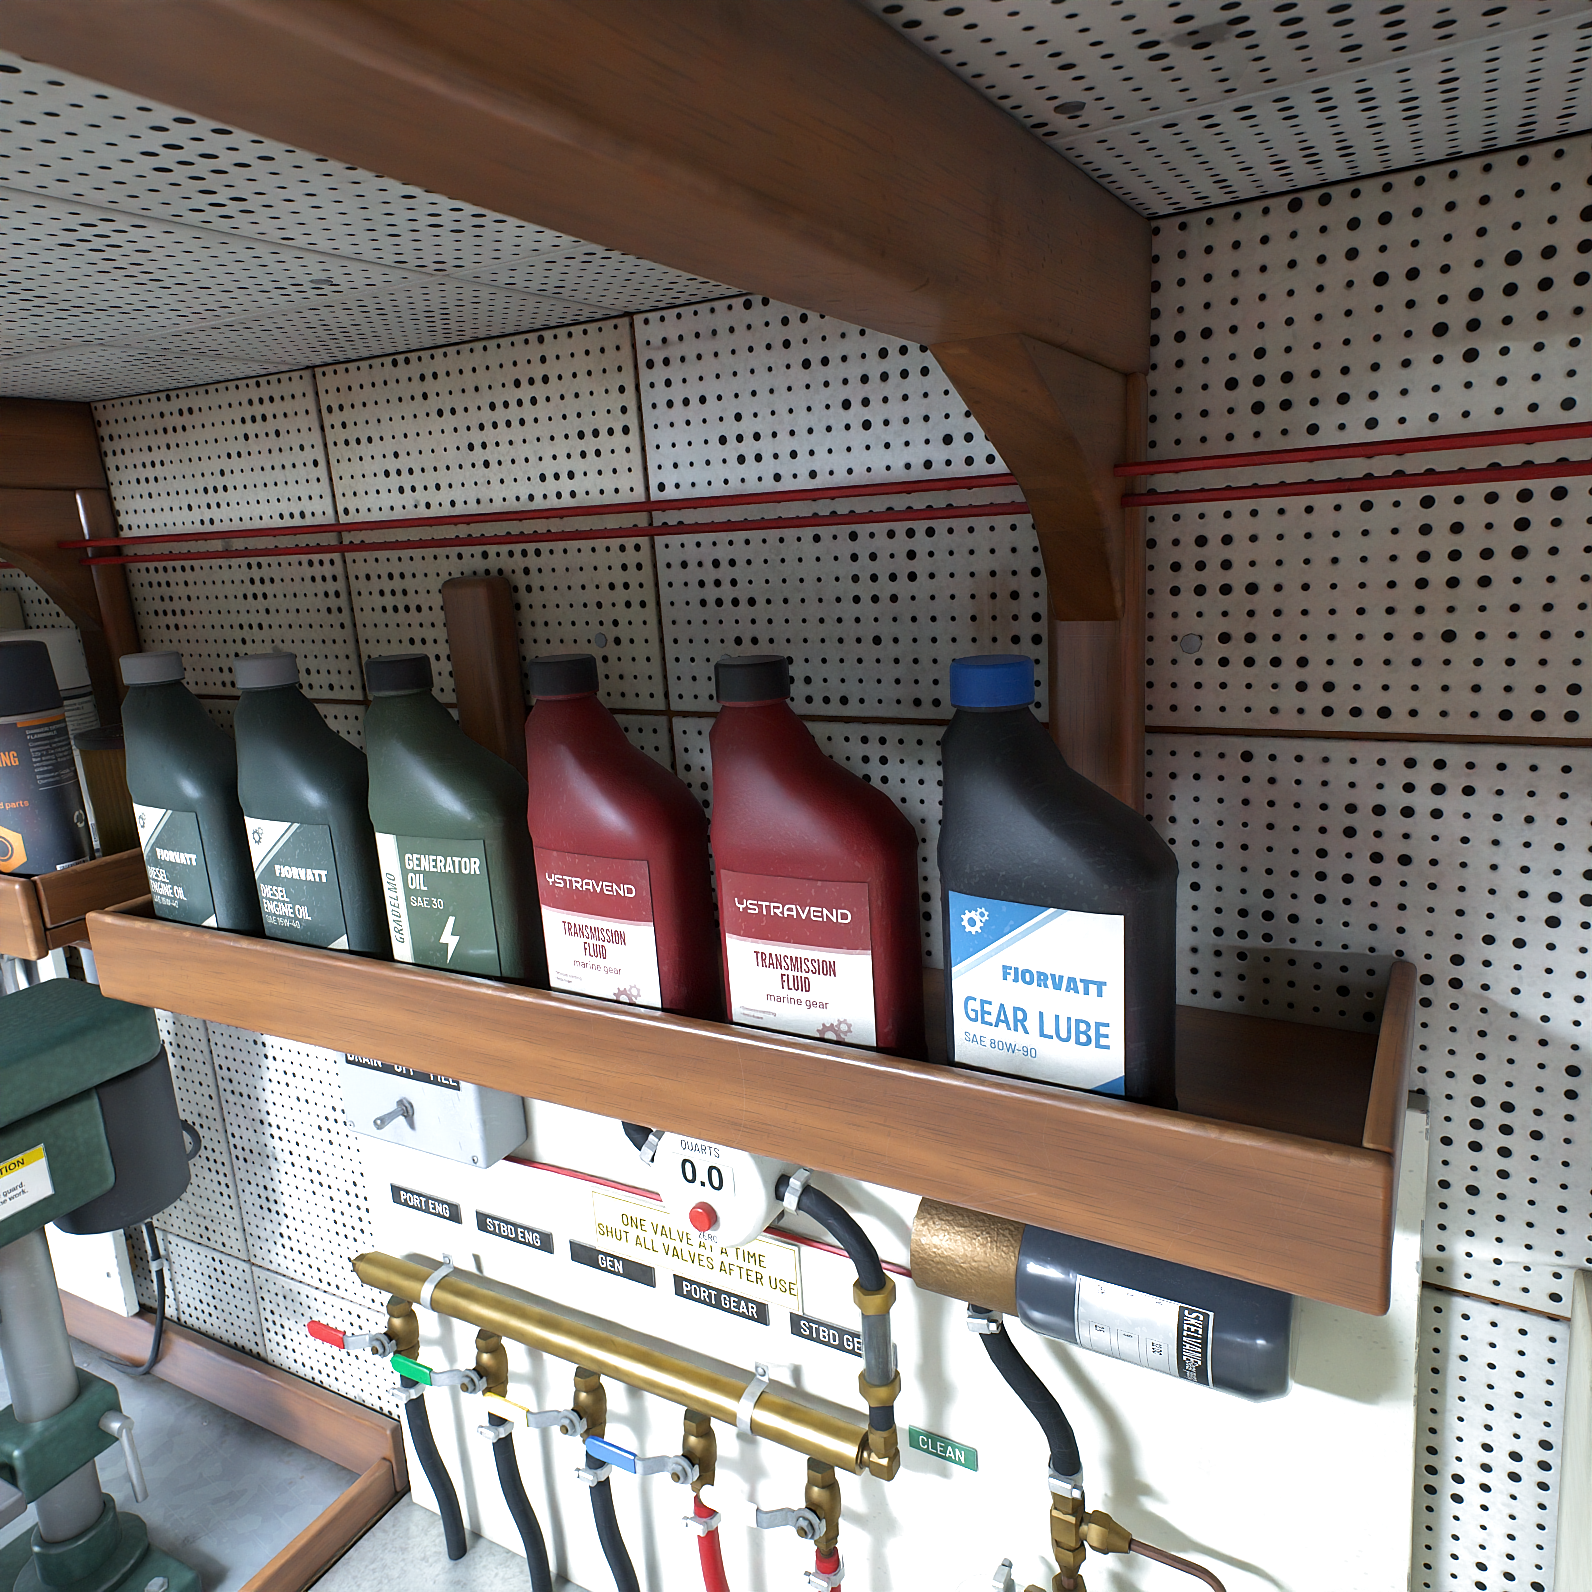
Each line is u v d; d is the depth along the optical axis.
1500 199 0.518
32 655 0.869
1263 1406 0.682
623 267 0.612
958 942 0.522
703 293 0.695
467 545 0.811
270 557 0.968
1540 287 0.518
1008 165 0.405
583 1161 0.921
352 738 0.972
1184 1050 0.614
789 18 0.276
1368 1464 0.660
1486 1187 0.615
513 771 0.687
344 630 0.946
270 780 0.729
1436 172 0.526
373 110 0.198
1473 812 0.577
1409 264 0.538
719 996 0.643
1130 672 0.614
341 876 0.725
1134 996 0.484
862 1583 0.875
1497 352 0.530
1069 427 0.505
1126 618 0.607
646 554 0.783
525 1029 0.635
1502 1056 0.597
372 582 0.918
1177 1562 0.684
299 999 0.729
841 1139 0.545
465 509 0.853
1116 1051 0.490
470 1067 0.665
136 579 1.063
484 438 0.828
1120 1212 0.483
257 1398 1.252
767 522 0.688
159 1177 1.047
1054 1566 0.784
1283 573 0.593
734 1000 0.589
